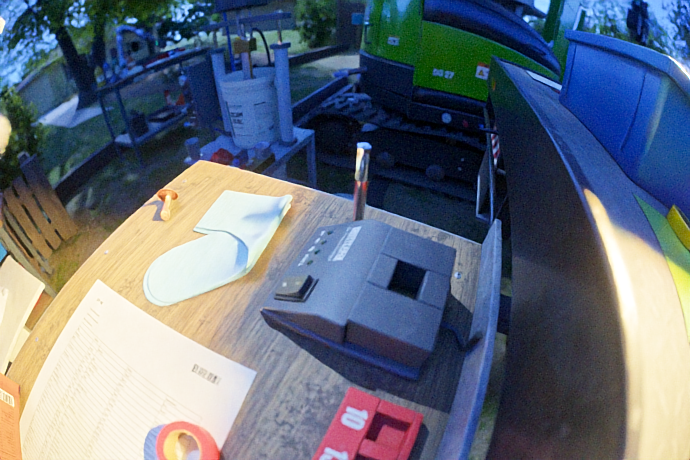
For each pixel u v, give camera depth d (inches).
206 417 8.01
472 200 64.54
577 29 47.05
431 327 8.18
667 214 5.33
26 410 5.46
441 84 47.87
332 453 6.85
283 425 8.09
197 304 11.38
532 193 8.82
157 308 11.08
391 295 9.05
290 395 8.88
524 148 10.85
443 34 40.02
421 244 10.63
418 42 42.78
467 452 5.64
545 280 6.08
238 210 15.51
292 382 9.23
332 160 75.55
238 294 11.84
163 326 10.46
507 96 16.58
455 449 6.00
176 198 16.50
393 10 43.96
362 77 67.20
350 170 73.75
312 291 9.85
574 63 11.49
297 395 8.89
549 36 50.78
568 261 5.05
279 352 10.05
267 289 12.06
